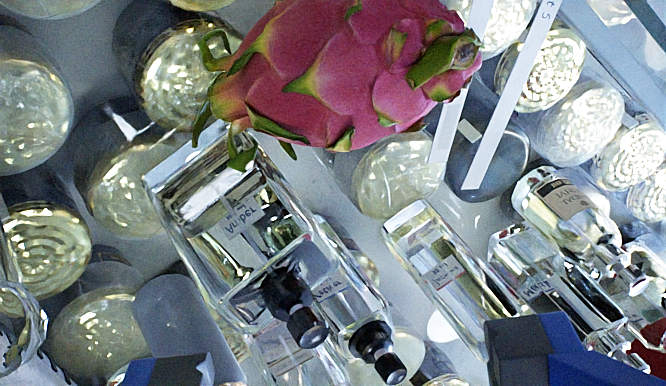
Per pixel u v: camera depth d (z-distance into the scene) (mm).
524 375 166
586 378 157
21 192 646
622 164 890
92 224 743
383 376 463
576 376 159
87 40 650
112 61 667
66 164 700
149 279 804
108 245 762
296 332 386
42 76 574
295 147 791
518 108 784
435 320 1027
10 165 598
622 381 152
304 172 812
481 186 819
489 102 831
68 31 640
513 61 751
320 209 847
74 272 672
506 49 755
